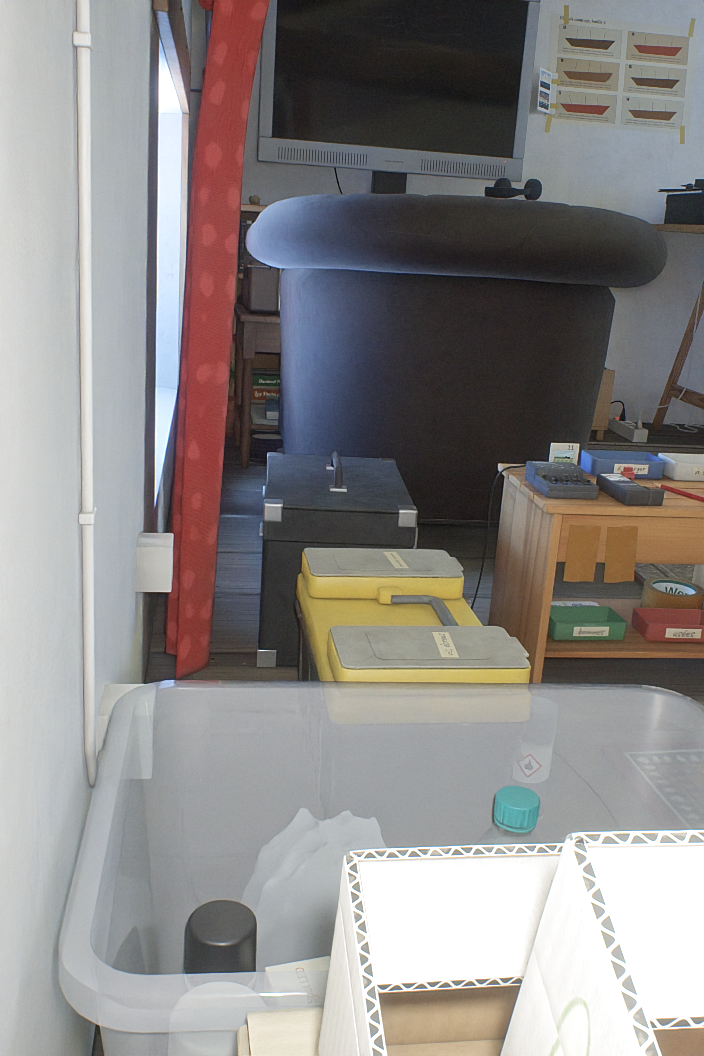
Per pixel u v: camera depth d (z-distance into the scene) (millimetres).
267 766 1362
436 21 3430
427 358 2052
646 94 3967
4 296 425
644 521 1540
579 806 1319
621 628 1654
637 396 4144
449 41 3457
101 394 829
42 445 535
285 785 1319
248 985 789
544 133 3934
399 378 2072
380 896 333
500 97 3545
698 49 3970
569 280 2000
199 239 1383
